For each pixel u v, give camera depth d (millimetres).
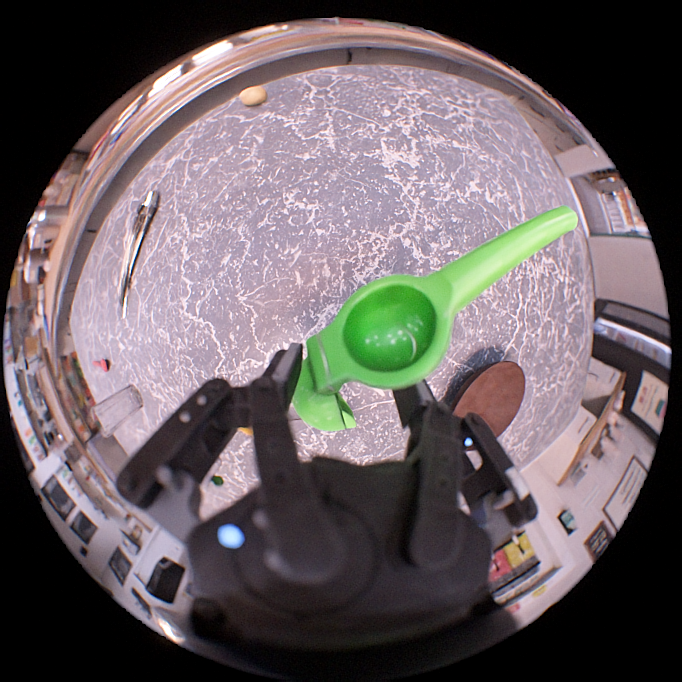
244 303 246
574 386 295
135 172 166
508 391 263
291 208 207
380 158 179
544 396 297
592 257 674
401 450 321
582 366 274
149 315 247
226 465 348
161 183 166
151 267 221
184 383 286
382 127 156
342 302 246
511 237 54
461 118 120
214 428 66
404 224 212
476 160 160
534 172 133
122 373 288
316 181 195
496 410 281
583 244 161
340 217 212
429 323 95
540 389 289
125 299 230
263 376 74
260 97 103
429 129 148
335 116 149
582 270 189
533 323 245
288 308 248
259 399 62
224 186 189
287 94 118
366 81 101
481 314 245
